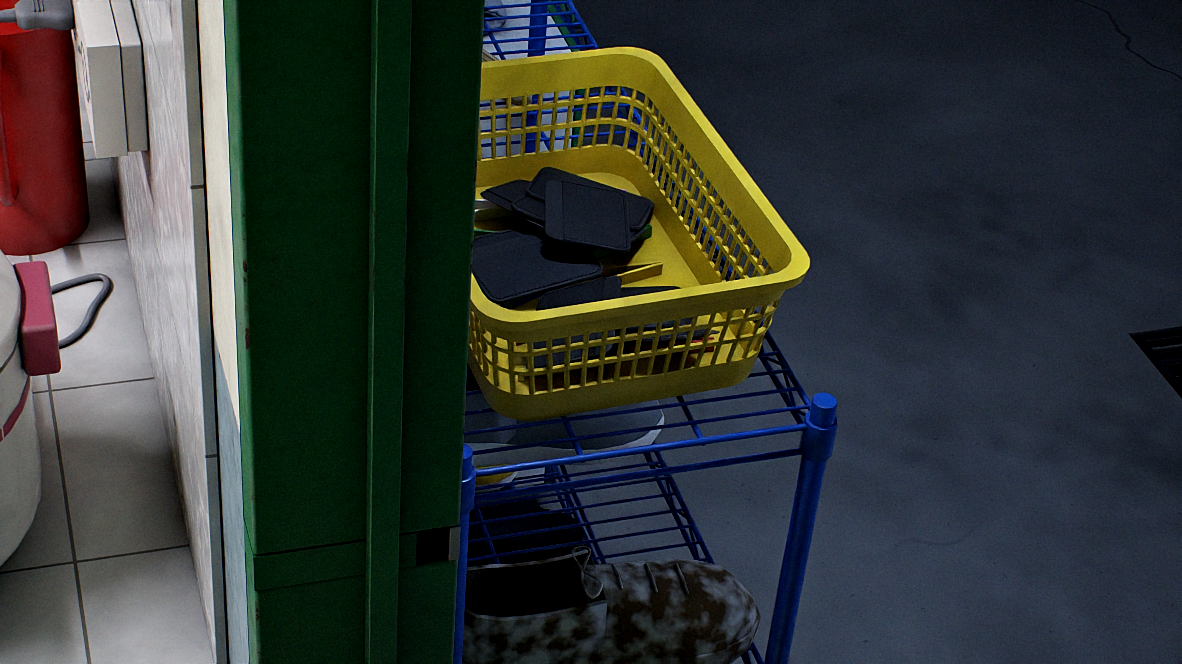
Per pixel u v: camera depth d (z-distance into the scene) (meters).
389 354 1.057
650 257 1.631
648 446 1.449
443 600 1.198
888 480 2.824
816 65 3.752
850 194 3.407
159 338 1.512
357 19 0.946
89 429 1.569
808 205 3.370
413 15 0.953
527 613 1.660
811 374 3.003
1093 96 3.739
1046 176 3.501
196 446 1.305
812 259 3.244
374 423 1.083
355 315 1.050
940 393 2.990
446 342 1.079
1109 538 2.762
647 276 1.605
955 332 3.115
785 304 3.140
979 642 2.583
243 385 1.074
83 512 1.494
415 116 0.987
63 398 1.596
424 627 1.207
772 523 2.734
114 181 1.826
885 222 3.347
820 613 2.603
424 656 1.222
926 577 2.672
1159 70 3.838
